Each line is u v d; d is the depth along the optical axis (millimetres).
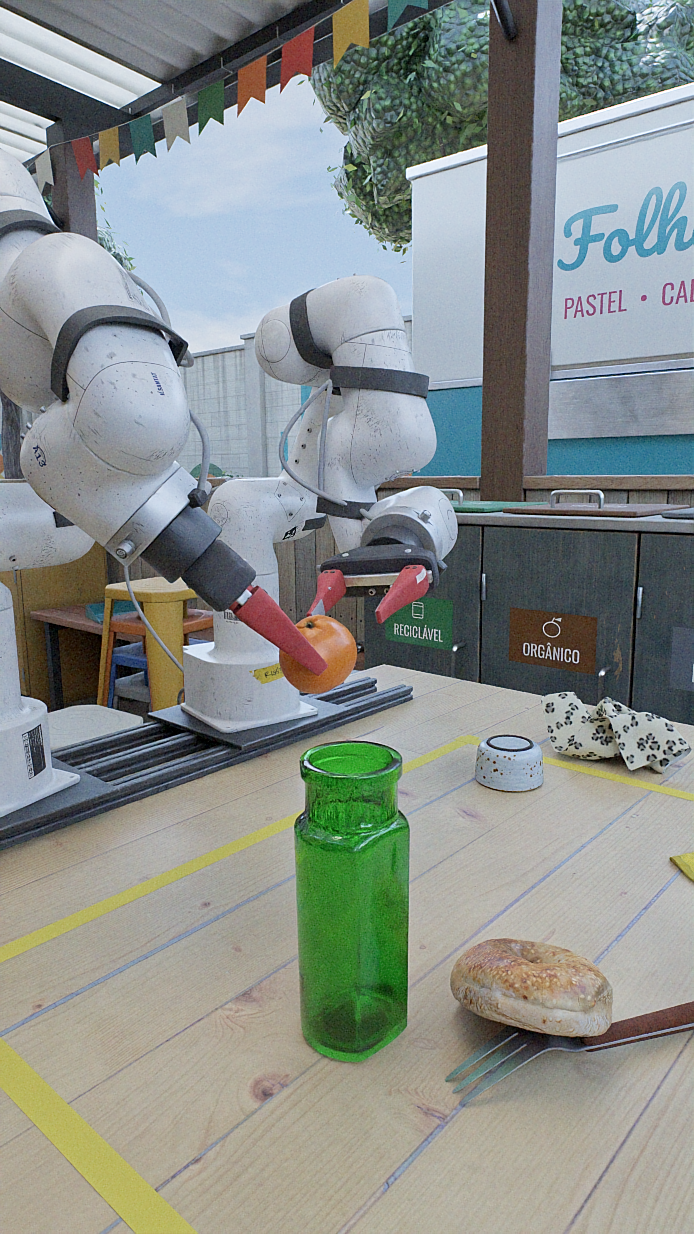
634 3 9220
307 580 2787
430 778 814
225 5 2914
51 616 3192
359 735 949
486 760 785
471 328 4435
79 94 3424
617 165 3803
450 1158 364
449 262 4461
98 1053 432
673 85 8432
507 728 968
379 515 735
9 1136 379
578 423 4101
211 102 2725
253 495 891
